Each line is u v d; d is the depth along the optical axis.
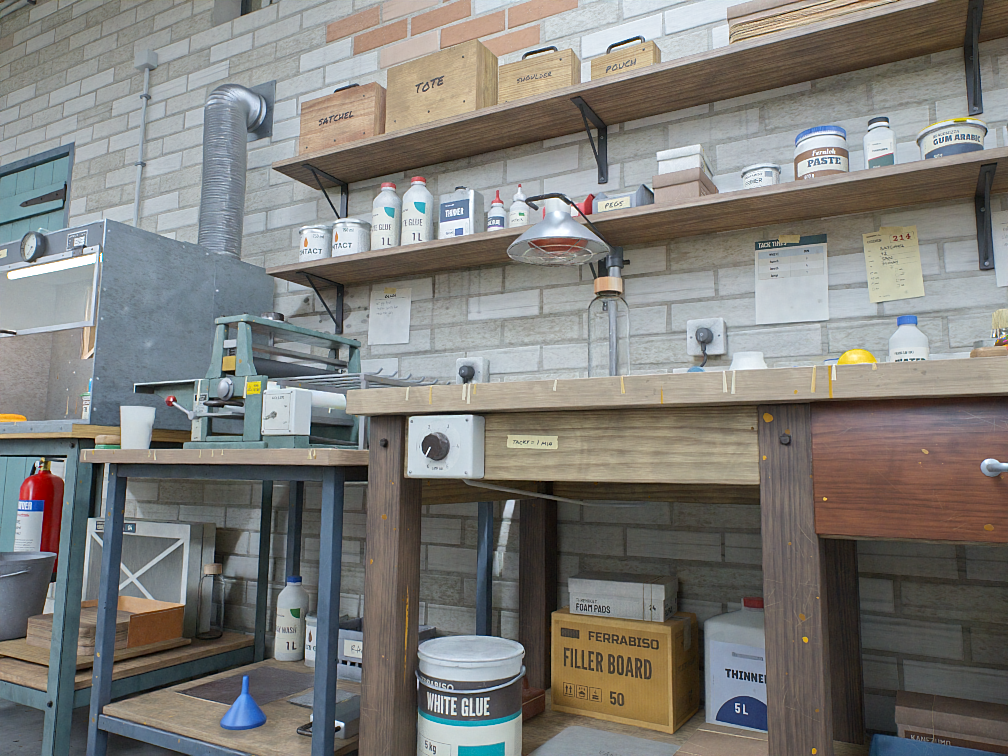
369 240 2.169
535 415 1.173
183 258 2.080
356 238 2.123
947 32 1.492
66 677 1.704
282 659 2.024
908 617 1.475
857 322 1.580
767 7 1.658
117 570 1.682
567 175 1.959
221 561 2.408
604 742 1.384
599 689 1.521
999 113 1.499
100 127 3.024
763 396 0.963
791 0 1.634
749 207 1.578
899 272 1.550
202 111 2.723
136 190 2.818
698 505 1.695
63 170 3.152
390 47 2.313
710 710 1.446
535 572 1.755
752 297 1.694
